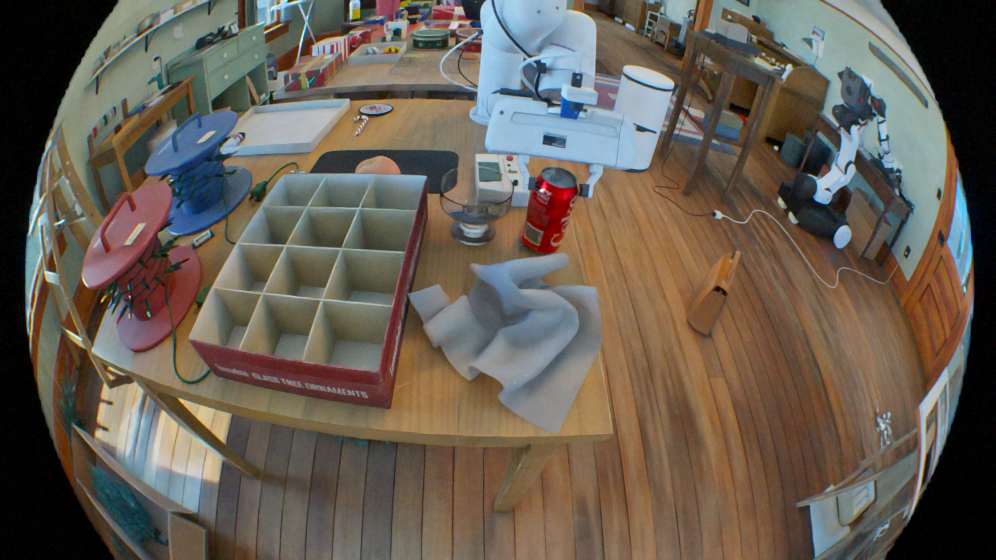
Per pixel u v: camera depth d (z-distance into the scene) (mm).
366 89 996
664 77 1906
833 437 1093
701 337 1434
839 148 2129
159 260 415
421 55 1132
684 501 983
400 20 1386
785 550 783
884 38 960
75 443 440
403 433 396
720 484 1015
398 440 530
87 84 496
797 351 1414
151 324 410
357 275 487
